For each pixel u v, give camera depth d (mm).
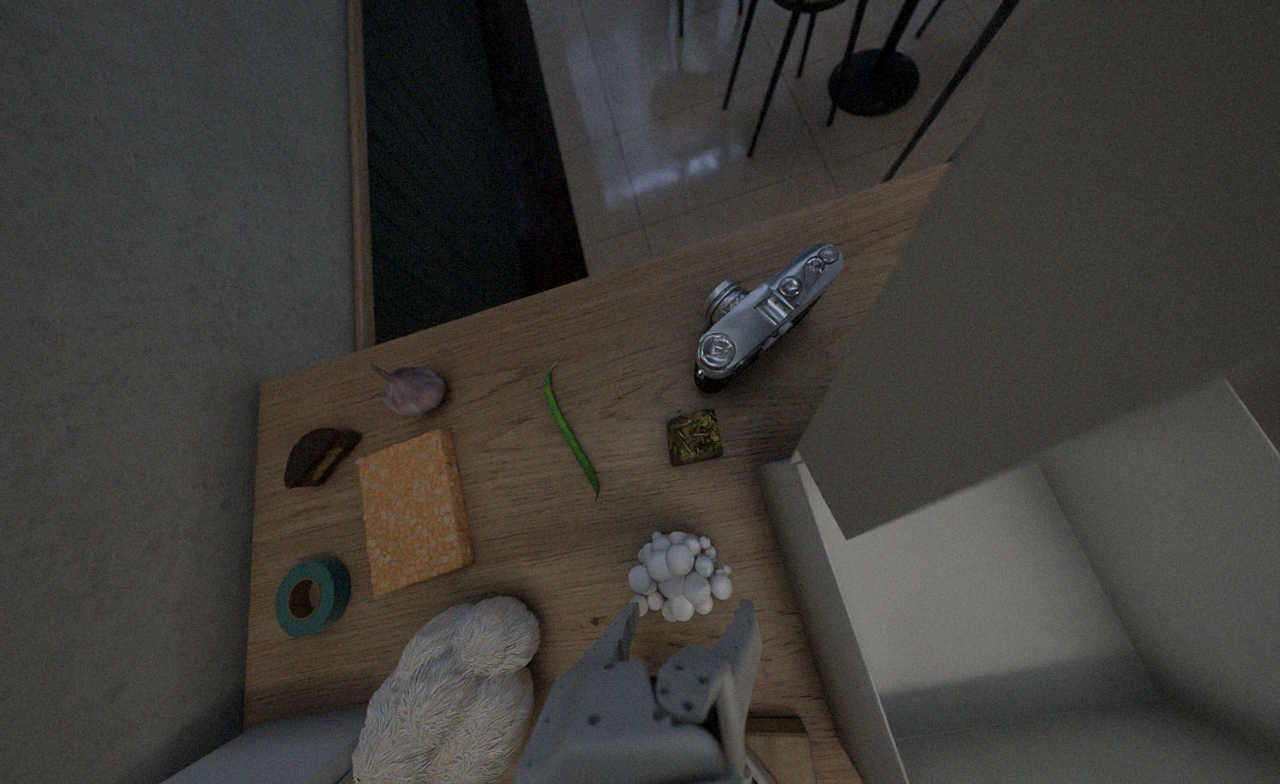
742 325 209
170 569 277
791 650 233
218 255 365
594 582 264
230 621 303
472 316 335
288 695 284
